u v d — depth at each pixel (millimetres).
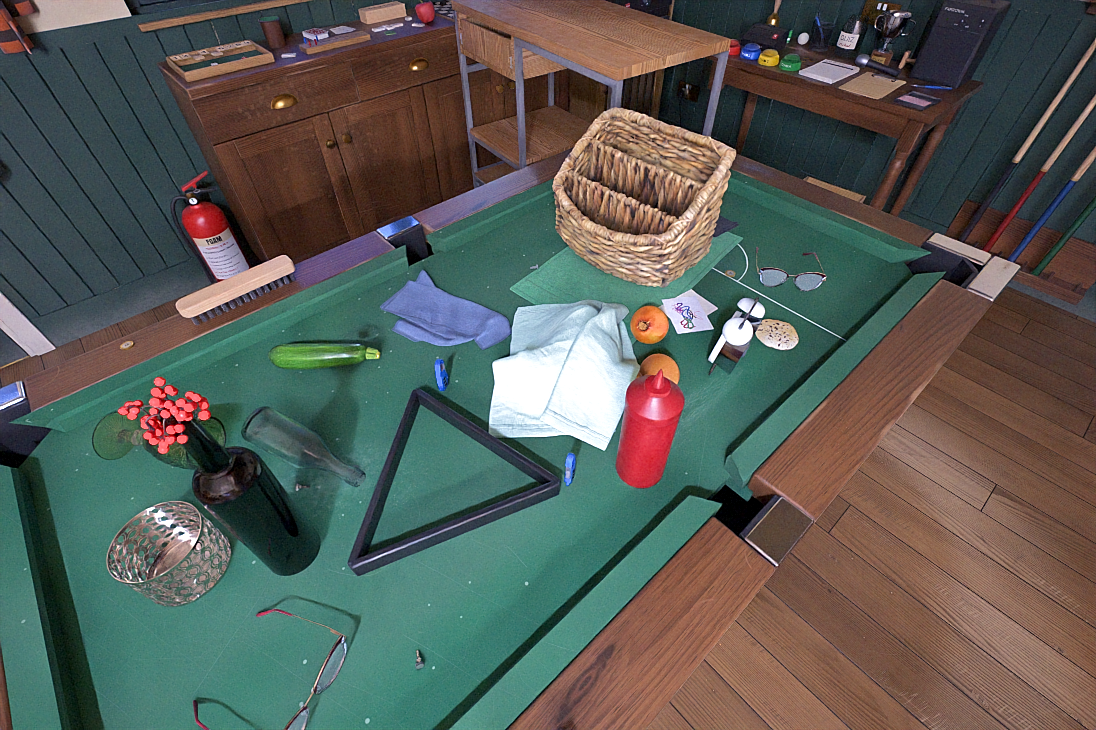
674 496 811
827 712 1264
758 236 1298
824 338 1048
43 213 1902
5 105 1695
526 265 1225
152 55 1868
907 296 1075
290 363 970
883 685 1302
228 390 968
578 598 708
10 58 1648
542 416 895
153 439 510
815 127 2665
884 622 1402
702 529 733
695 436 888
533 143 2346
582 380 907
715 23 2787
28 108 1733
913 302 1062
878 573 1492
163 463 861
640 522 782
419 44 2143
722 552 709
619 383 881
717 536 725
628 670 613
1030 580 1474
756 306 913
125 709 625
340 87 2029
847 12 2324
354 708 623
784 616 1415
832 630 1390
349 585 722
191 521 790
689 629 643
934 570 1496
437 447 877
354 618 693
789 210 1341
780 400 940
